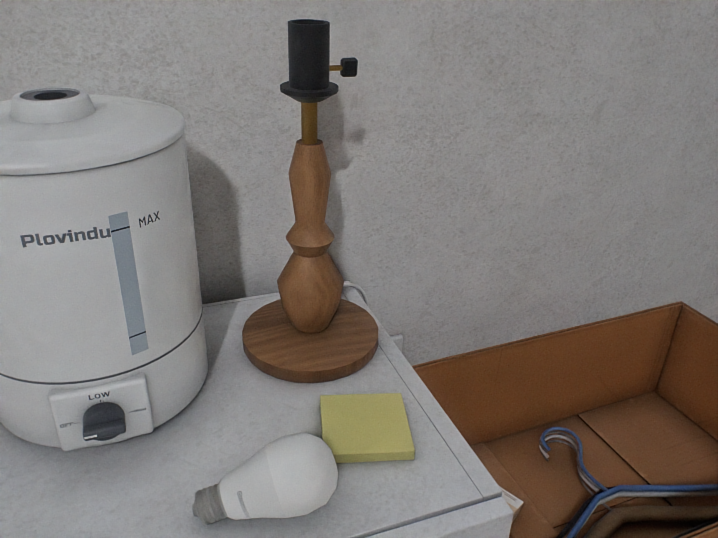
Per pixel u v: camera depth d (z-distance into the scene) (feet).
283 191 2.470
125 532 1.535
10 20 1.902
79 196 1.423
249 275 2.586
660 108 2.951
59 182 1.392
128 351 1.655
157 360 1.731
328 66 1.789
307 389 2.022
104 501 1.614
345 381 2.063
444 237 2.849
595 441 3.001
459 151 2.670
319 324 2.129
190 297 1.804
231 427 1.861
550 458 2.896
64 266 1.482
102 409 1.641
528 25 2.517
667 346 3.168
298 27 1.703
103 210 1.466
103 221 1.476
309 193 1.920
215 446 1.793
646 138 3.005
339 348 2.108
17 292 1.499
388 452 1.744
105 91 2.083
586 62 2.692
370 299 2.860
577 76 2.708
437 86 2.498
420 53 2.410
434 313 3.035
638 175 3.095
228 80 2.206
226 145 2.307
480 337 3.218
